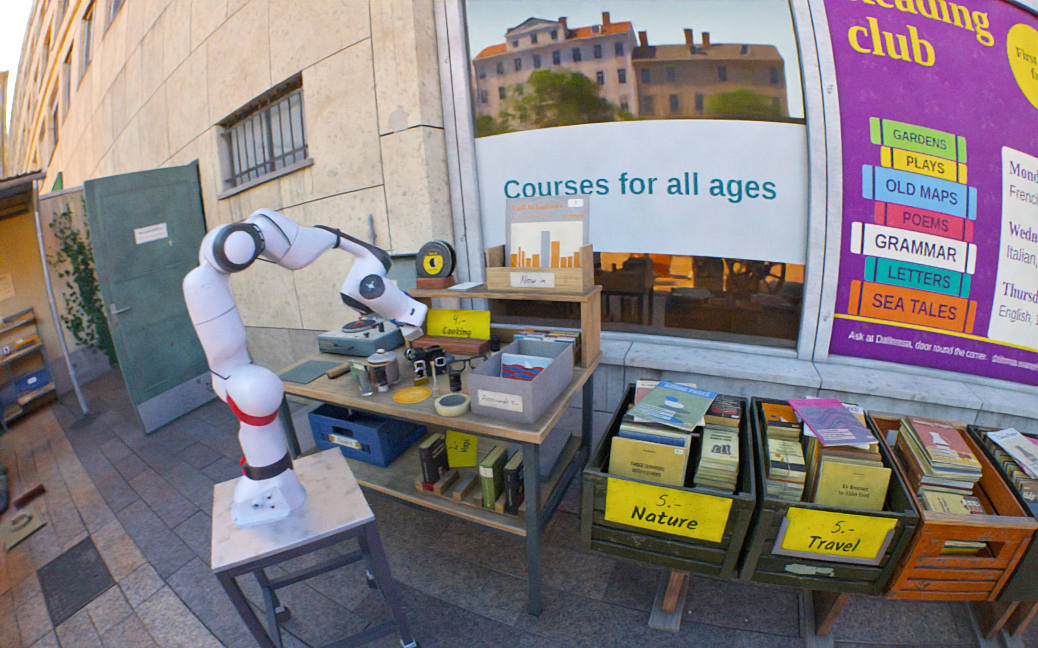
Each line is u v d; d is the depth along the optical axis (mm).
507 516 1301
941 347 1272
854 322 1500
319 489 1113
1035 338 907
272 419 942
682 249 1812
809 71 1173
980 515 539
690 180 1675
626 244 1934
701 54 3863
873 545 709
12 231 3184
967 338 1174
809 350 1621
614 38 4259
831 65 1107
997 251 955
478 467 1576
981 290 1066
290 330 3006
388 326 1836
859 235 1362
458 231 2283
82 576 1424
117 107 3573
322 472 1192
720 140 1537
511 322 2436
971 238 1030
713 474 1068
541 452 1577
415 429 1783
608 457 1270
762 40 3413
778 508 820
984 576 527
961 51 702
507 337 1724
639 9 3940
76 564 1490
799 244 1529
